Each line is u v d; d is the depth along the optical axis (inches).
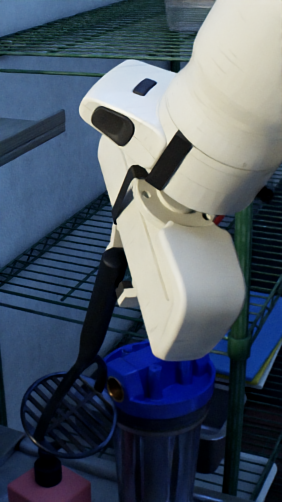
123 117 19.57
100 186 66.40
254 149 17.73
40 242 57.26
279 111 16.65
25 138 35.85
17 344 56.85
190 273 19.29
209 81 17.25
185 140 18.21
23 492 36.20
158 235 20.08
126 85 20.41
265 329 68.71
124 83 20.49
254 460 68.95
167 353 20.03
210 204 19.03
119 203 22.95
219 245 20.19
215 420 57.36
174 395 33.20
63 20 57.67
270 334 67.78
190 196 19.03
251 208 39.72
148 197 21.35
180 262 19.46
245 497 70.12
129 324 74.90
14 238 55.18
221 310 19.27
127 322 74.42
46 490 35.95
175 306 19.23
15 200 54.85
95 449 29.09
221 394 56.63
